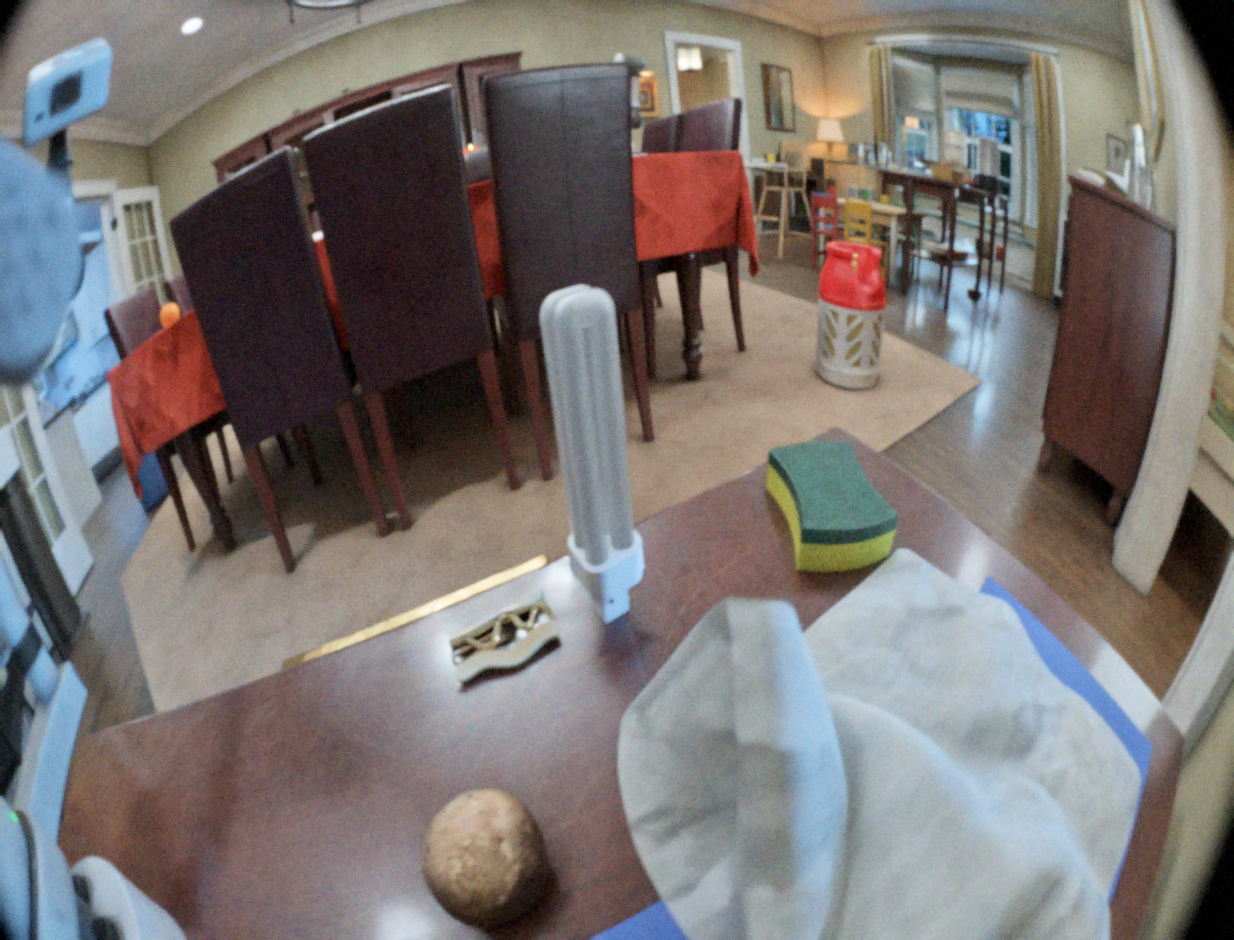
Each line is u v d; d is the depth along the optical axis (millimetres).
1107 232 518
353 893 135
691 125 1772
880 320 1472
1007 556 211
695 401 1659
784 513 292
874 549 236
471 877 121
